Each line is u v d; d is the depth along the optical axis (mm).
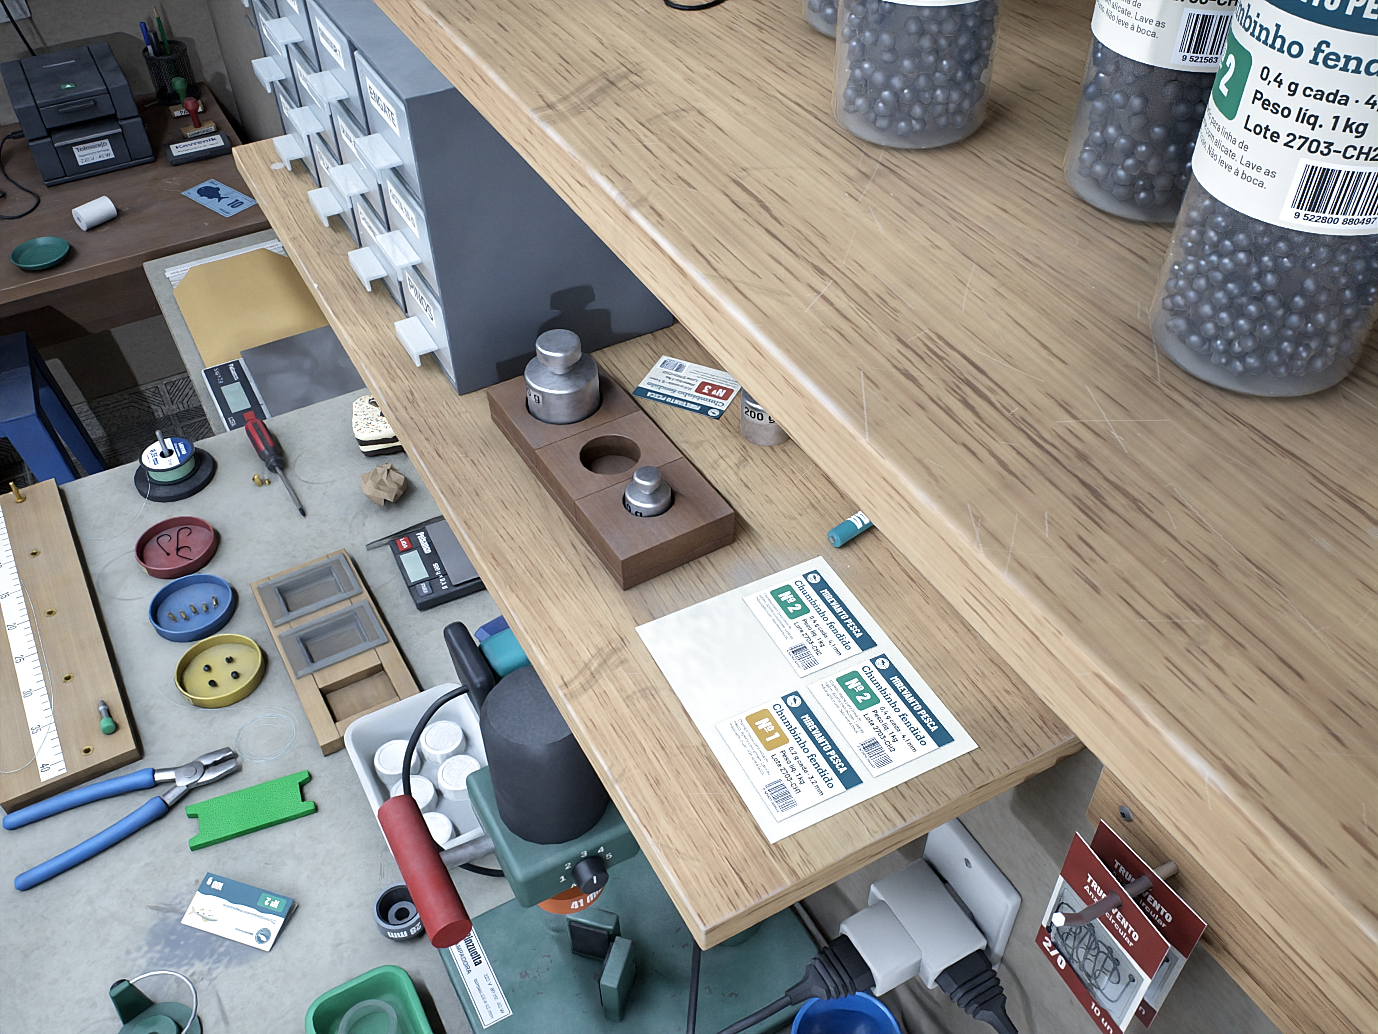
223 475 1450
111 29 2356
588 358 724
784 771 569
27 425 2209
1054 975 720
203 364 1793
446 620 1281
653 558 649
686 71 370
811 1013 897
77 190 2168
